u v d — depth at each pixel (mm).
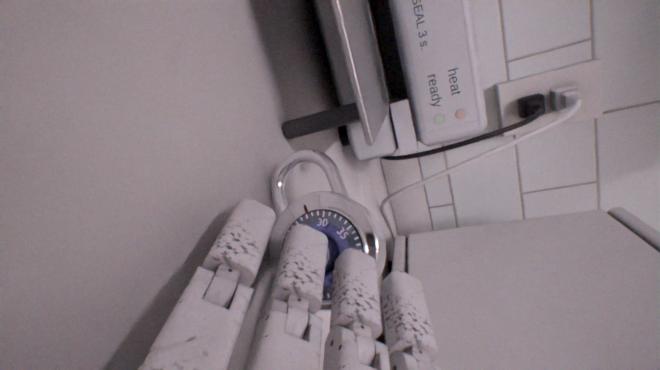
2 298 56
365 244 126
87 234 71
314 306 88
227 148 127
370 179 410
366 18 222
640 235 308
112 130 81
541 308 256
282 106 187
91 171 74
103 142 79
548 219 369
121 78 87
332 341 85
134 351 76
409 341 92
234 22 151
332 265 124
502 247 344
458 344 246
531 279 288
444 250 369
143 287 81
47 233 64
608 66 414
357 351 78
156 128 95
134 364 76
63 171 69
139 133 89
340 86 269
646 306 232
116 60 86
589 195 473
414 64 250
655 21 388
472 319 265
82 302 68
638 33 396
